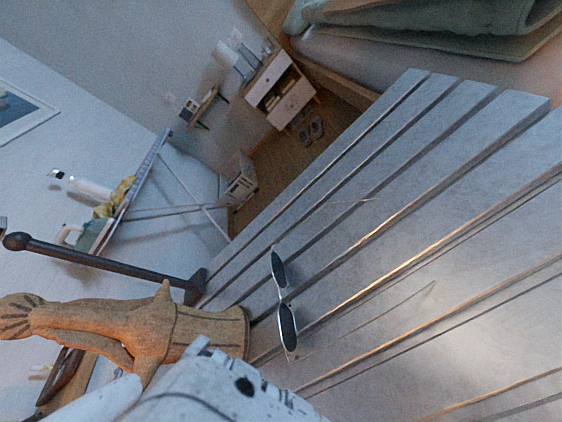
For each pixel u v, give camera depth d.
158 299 0.248
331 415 0.179
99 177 1.359
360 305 0.203
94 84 1.767
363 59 0.827
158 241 1.376
